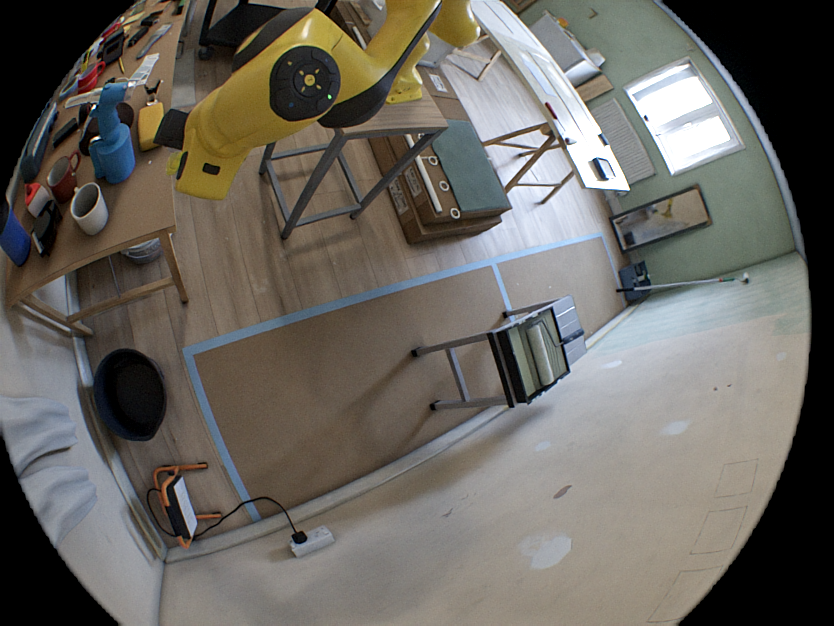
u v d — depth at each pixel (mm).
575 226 2627
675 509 482
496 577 592
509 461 1169
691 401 863
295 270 1473
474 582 601
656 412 957
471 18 564
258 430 1283
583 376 1723
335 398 1462
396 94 896
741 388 681
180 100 1261
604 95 2627
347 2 1619
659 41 1588
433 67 1809
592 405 1313
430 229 1675
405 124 907
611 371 1586
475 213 1716
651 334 1817
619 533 536
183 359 1185
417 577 685
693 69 1461
